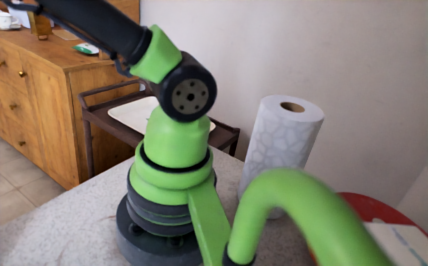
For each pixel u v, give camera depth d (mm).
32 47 1353
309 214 128
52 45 1426
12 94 1624
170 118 346
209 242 311
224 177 643
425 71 846
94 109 1245
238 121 1302
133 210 412
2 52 1489
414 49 842
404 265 270
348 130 1030
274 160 480
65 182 1638
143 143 415
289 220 556
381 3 848
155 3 1345
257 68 1152
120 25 279
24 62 1389
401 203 994
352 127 1018
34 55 1279
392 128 945
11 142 1939
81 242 452
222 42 1205
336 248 110
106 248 449
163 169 368
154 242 415
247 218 223
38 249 433
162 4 1322
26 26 1644
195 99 332
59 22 267
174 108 329
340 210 122
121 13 283
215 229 328
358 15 889
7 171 1835
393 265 102
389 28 857
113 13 274
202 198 369
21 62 1408
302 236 525
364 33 896
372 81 930
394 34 855
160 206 373
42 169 1780
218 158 706
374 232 300
